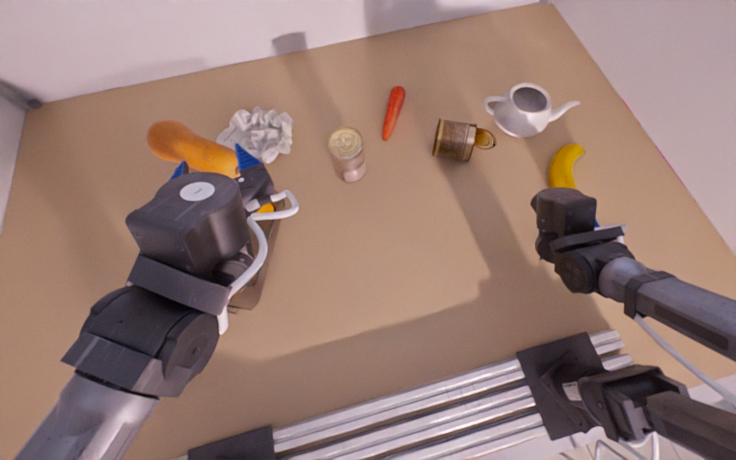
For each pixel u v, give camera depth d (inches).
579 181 27.99
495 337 23.25
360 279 25.07
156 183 28.77
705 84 24.30
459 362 22.67
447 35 35.23
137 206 27.92
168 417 21.73
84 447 7.08
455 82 32.61
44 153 30.27
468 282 24.81
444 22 36.03
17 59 28.38
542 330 23.37
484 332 23.40
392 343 23.24
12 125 30.54
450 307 24.12
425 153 29.42
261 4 29.48
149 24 28.57
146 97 32.68
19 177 29.30
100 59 30.23
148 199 28.16
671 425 12.59
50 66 29.64
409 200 27.61
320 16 31.95
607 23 30.92
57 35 27.48
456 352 22.92
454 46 34.57
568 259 16.14
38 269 25.91
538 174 28.34
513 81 32.51
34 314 24.54
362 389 22.14
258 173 14.22
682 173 27.55
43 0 25.04
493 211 27.06
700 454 11.60
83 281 25.46
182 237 8.03
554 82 32.35
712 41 23.23
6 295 25.15
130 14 27.47
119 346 7.88
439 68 33.39
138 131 31.04
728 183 24.43
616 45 30.57
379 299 24.45
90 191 28.59
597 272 14.97
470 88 32.27
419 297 24.45
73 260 26.14
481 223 26.67
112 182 28.90
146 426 21.55
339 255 25.85
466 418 20.34
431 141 29.91
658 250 25.48
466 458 19.56
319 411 21.68
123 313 8.40
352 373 22.53
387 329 23.61
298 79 33.20
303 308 24.31
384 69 33.49
